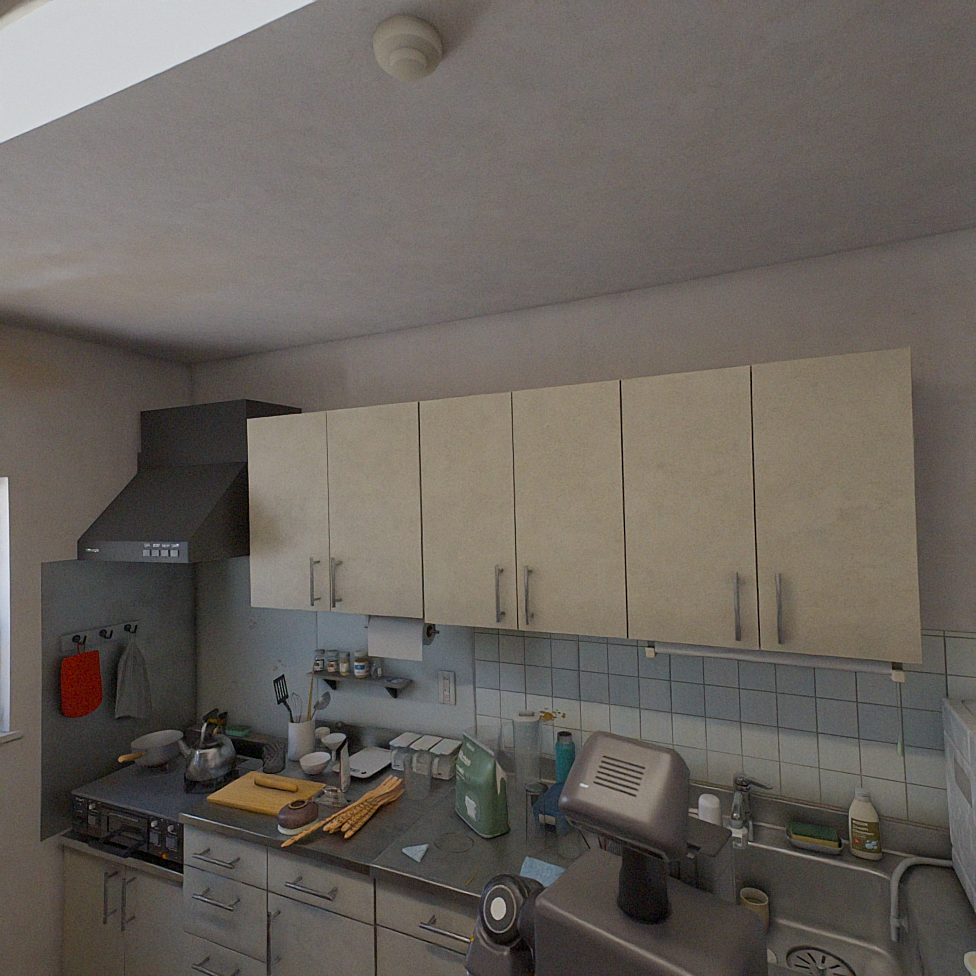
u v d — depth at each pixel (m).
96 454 2.508
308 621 2.602
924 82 1.045
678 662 1.942
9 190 1.314
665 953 0.831
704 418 1.581
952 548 1.648
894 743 1.702
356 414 2.061
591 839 1.764
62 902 2.373
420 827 1.849
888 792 1.708
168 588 2.771
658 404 1.631
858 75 1.017
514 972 0.977
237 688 2.779
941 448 1.657
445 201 1.378
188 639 2.856
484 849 1.727
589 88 1.017
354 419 2.065
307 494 2.154
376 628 2.153
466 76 0.980
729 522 1.555
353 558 2.067
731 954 0.830
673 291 1.953
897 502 1.404
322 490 2.125
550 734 2.129
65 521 2.396
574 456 1.731
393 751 2.213
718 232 1.587
